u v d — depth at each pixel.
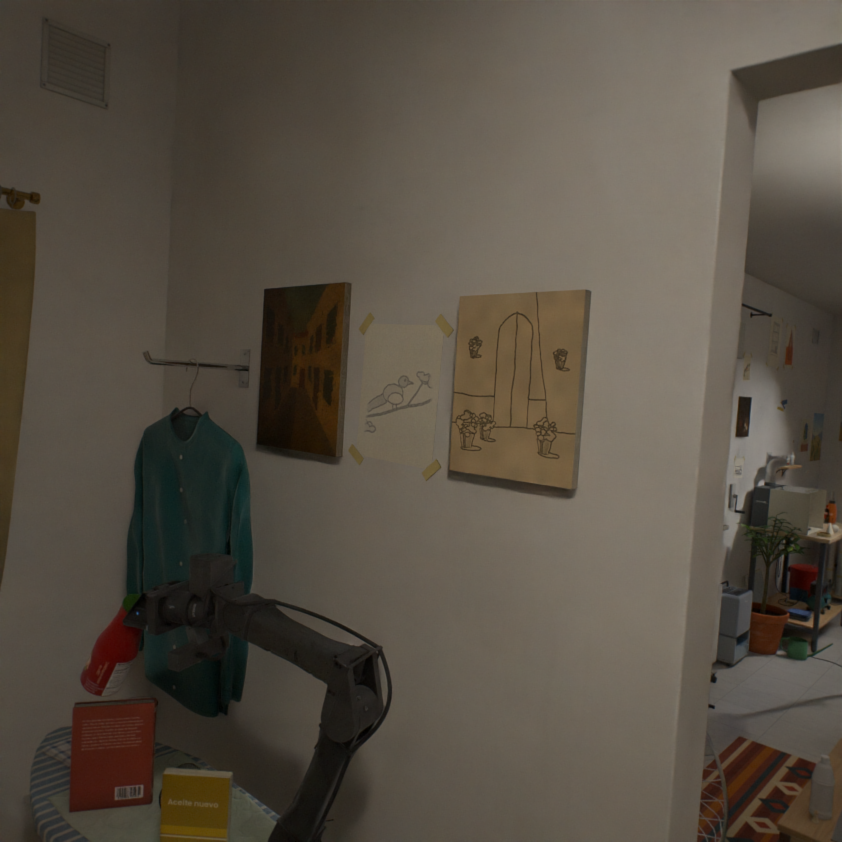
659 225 1.017
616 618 1.058
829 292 5.828
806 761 3.631
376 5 1.403
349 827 1.445
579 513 1.100
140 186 1.864
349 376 1.451
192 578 1.234
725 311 1.007
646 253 1.029
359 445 1.428
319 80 1.518
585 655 1.092
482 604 1.223
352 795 1.439
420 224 1.323
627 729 1.046
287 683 1.582
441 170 1.289
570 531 1.110
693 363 0.983
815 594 5.691
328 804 1.093
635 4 1.042
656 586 1.017
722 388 1.022
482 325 1.202
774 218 3.691
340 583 1.466
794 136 2.578
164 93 1.892
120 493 1.890
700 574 1.016
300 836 1.132
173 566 1.620
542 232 1.146
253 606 1.194
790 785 3.388
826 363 7.097
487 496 1.217
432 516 1.300
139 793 1.456
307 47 1.545
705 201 0.973
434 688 1.295
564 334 1.097
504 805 1.191
